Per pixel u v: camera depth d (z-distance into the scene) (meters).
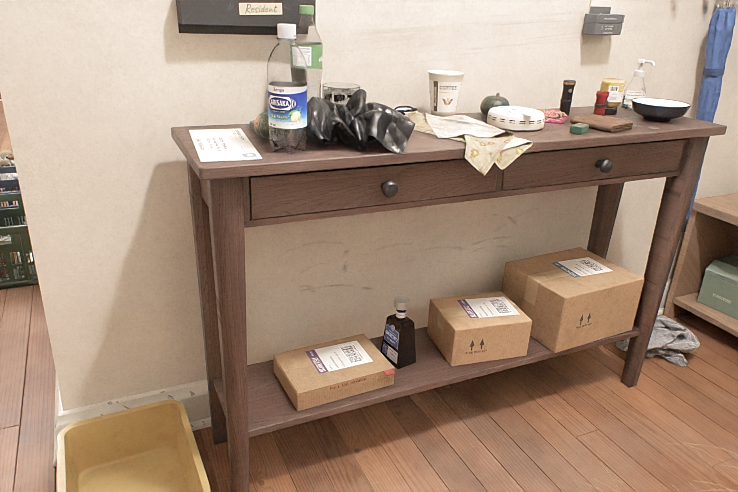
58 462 1.288
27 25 1.124
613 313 1.677
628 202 2.009
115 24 1.182
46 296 1.320
